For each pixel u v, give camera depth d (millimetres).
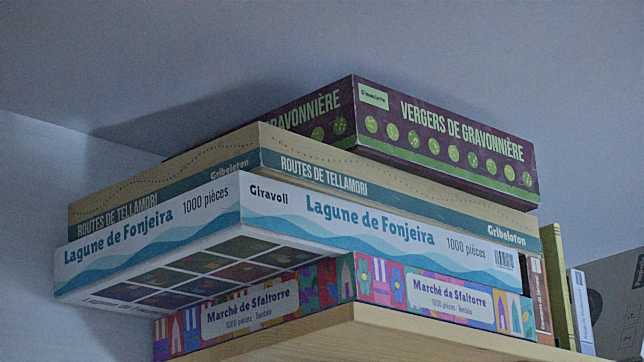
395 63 1418
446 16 1332
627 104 1557
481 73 1455
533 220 1573
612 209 1880
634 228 1962
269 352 1374
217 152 1305
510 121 1578
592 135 1634
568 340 1558
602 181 1778
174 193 1333
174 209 1304
